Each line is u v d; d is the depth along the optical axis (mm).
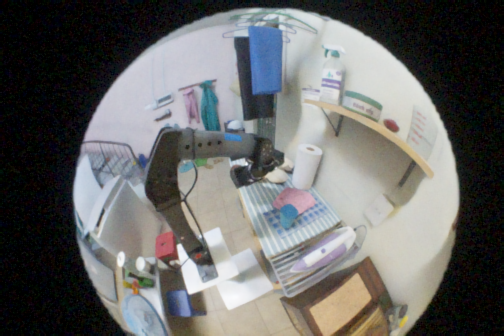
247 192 670
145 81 661
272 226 536
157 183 144
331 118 439
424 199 156
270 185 709
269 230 523
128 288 374
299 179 646
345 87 286
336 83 241
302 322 338
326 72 235
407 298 141
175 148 138
